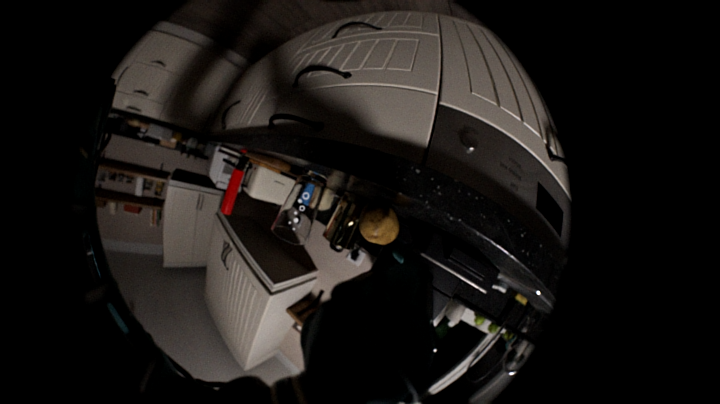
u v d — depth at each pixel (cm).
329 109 21.4
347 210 34.1
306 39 33.7
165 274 107.5
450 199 10.2
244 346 69.7
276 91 33.3
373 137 16.9
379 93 16.6
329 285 82.8
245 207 143.4
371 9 18.4
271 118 24.3
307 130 23.4
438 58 10.1
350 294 7.4
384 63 16.0
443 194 10.6
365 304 6.7
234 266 76.4
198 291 125.0
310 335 6.9
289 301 72.4
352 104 19.0
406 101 14.4
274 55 47.8
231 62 70.9
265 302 58.1
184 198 112.7
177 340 57.8
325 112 21.8
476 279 12.8
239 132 42.2
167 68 29.4
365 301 6.9
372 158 14.8
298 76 23.9
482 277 11.4
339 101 20.4
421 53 11.7
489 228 7.5
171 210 103.9
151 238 108.3
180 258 125.8
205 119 83.6
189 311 94.4
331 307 6.8
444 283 25.2
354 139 18.4
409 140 14.3
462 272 14.6
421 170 11.9
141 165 74.7
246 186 68.5
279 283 60.9
